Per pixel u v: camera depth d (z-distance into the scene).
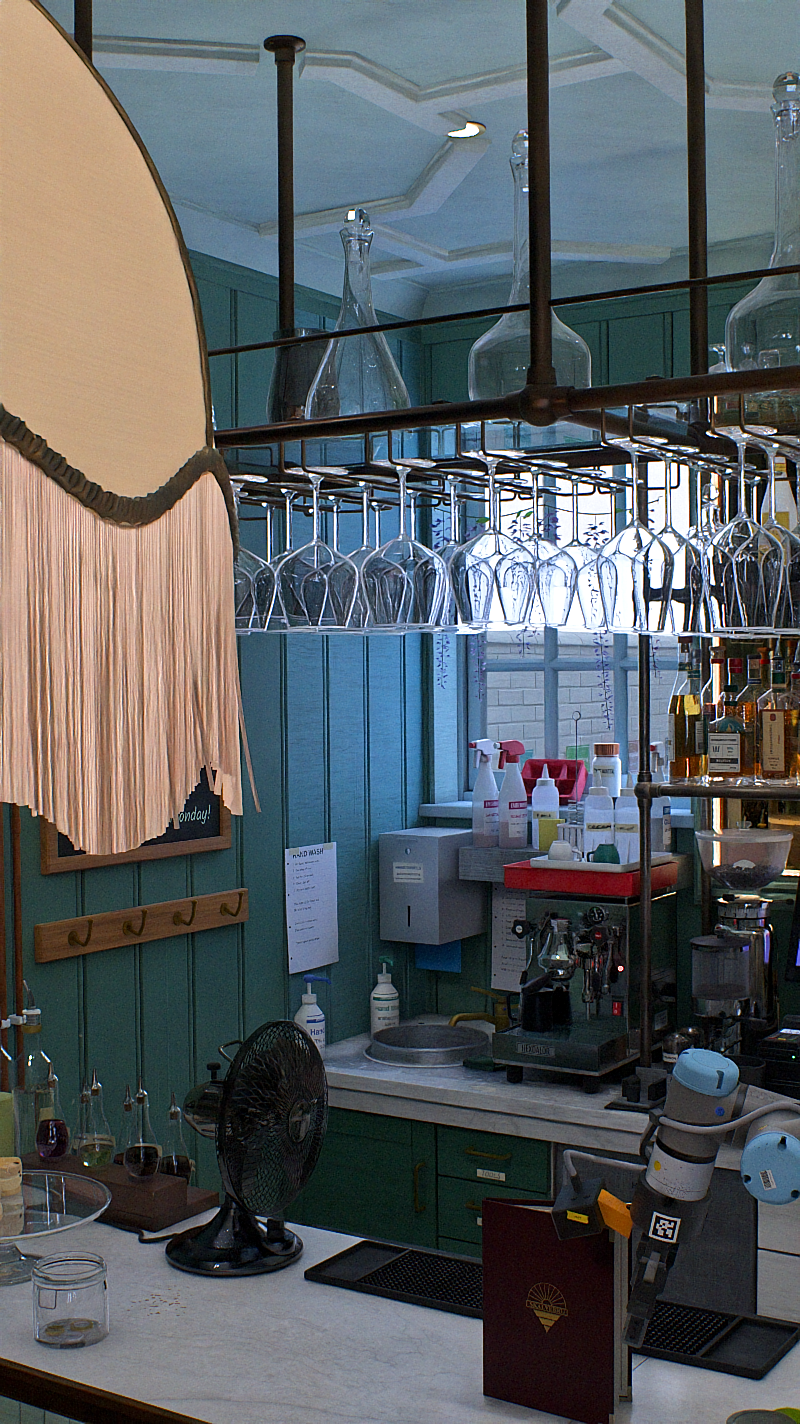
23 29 0.656
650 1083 3.512
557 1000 3.741
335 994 4.100
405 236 3.764
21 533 0.554
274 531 3.884
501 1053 3.649
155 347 0.651
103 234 0.635
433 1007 4.446
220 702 0.700
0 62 0.616
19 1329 2.022
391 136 3.081
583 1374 1.752
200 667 0.676
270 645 3.873
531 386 1.847
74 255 0.611
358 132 3.056
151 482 0.633
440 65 2.719
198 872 3.656
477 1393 1.831
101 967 3.396
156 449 0.640
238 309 3.763
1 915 3.127
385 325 1.969
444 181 3.284
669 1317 2.029
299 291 3.934
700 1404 1.793
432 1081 3.686
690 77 2.228
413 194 3.425
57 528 0.570
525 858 4.093
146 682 0.621
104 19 2.506
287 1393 1.836
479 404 1.893
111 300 0.628
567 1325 1.761
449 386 4.369
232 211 3.570
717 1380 1.855
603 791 3.795
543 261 1.847
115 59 2.605
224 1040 3.735
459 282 4.234
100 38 2.568
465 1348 1.958
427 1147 3.684
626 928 3.644
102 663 0.592
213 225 3.601
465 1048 3.863
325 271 3.985
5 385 0.552
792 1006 3.900
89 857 3.335
